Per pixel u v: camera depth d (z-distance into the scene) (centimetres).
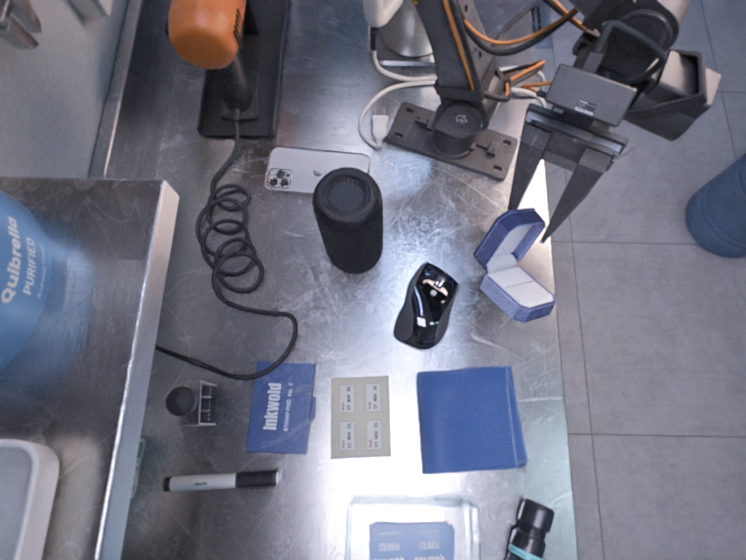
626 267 160.2
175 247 70.3
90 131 61.1
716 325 154.6
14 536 22.2
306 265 69.7
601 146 47.5
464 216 72.2
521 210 52.1
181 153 74.9
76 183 27.8
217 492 60.7
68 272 26.2
